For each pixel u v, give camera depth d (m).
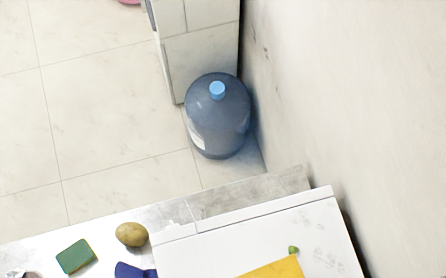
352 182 1.310
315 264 1.318
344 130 1.266
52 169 2.545
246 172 2.535
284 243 1.336
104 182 2.522
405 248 1.085
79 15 2.829
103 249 1.602
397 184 1.039
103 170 2.542
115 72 2.715
